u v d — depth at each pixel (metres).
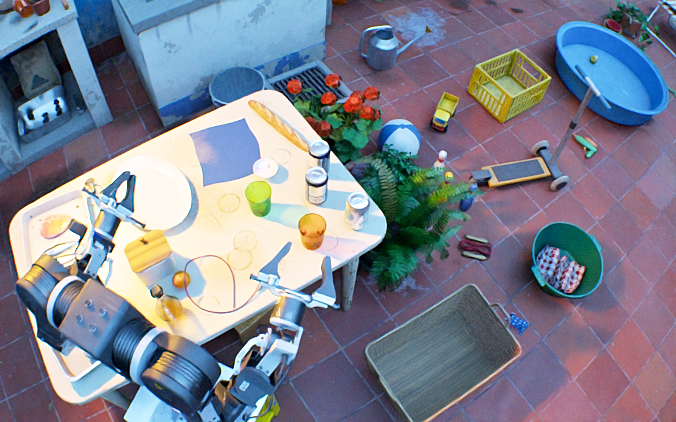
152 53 2.078
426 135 2.527
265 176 1.437
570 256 2.143
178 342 0.656
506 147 2.518
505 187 2.364
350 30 3.018
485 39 3.076
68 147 2.376
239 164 1.482
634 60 2.990
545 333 1.926
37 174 2.263
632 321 1.953
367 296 2.005
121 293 1.217
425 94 2.708
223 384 0.836
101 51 2.726
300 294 0.866
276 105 1.632
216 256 1.297
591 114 2.741
